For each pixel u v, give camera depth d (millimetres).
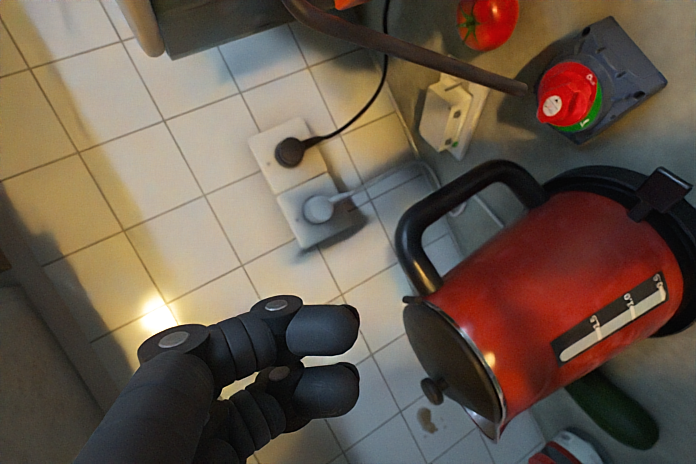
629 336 293
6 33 436
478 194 517
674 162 291
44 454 343
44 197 447
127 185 474
